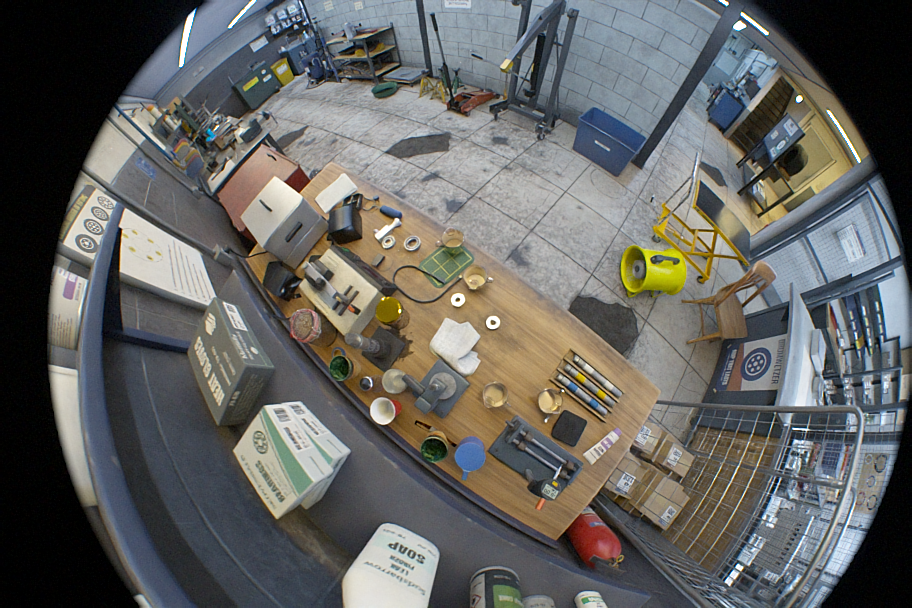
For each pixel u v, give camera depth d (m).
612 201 1.945
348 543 0.241
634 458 1.247
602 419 0.751
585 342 0.814
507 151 2.033
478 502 0.680
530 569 0.238
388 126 2.134
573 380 0.773
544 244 1.851
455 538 0.248
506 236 1.860
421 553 0.214
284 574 0.143
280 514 0.175
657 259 1.364
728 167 2.229
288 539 0.195
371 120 2.173
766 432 0.818
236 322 0.261
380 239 0.855
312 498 0.218
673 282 1.470
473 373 0.797
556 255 1.836
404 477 0.261
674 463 1.167
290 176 0.948
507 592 0.189
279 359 0.283
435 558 0.221
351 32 1.401
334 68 2.129
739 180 2.192
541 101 2.059
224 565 0.089
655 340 1.727
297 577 0.153
